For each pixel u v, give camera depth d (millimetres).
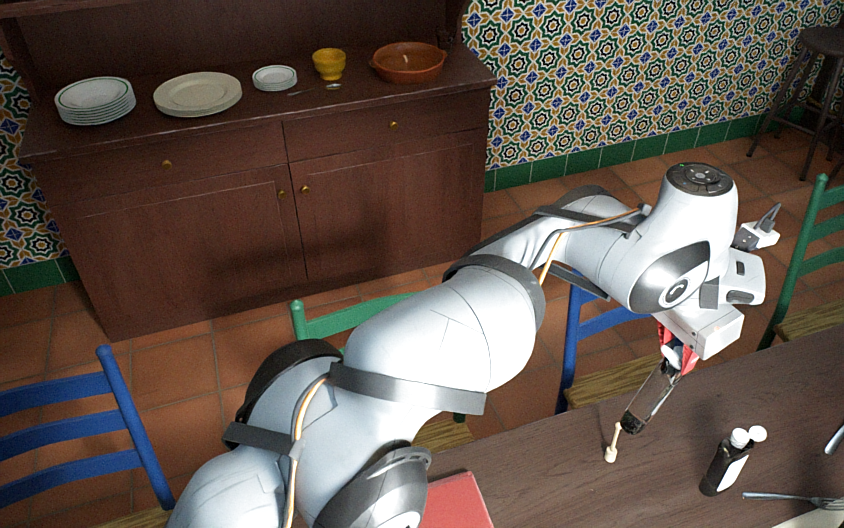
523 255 723
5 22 1981
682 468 1265
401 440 560
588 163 3393
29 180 2461
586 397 1760
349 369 556
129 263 2297
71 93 2071
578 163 3368
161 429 2216
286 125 2185
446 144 2454
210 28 2331
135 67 2324
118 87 2101
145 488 2049
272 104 2179
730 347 2490
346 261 2631
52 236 2629
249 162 2221
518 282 626
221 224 2327
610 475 1254
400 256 2721
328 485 539
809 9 3272
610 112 3236
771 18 3223
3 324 2590
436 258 2828
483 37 2747
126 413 1340
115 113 2038
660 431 1329
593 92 3124
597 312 2632
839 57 3002
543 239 740
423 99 2303
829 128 3279
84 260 2235
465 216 2704
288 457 566
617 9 2890
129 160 2076
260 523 550
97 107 1988
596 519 1187
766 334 2011
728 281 782
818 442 1307
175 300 2461
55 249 2668
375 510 524
